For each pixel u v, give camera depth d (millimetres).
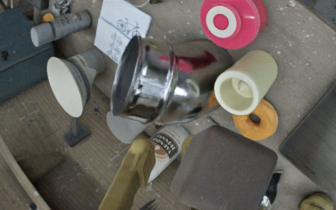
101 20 629
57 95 539
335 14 904
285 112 447
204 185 57
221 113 554
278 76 422
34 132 639
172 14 502
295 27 354
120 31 622
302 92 403
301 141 431
